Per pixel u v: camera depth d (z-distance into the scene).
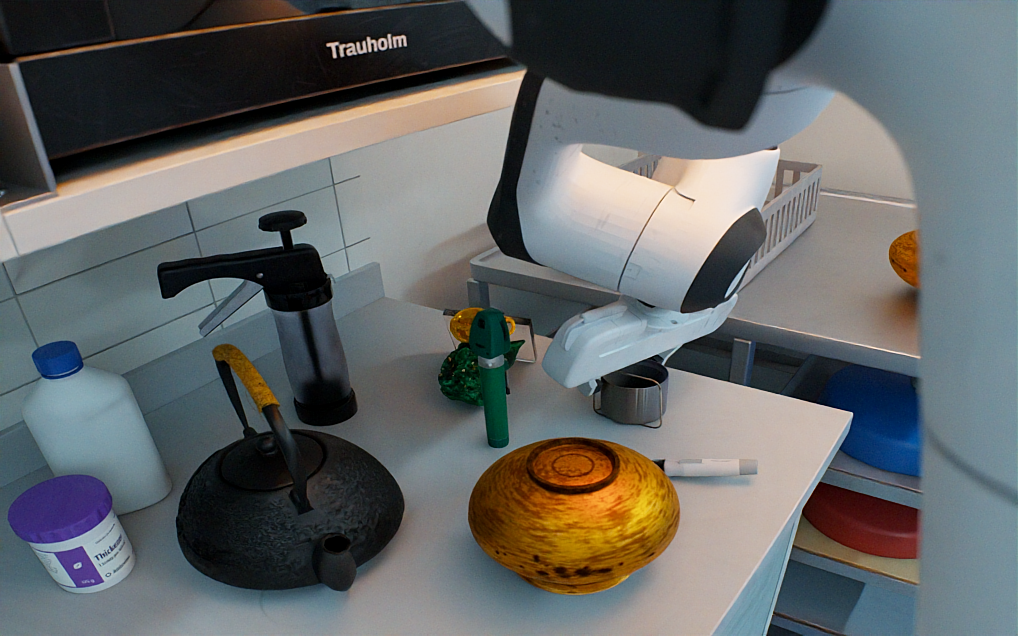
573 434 0.738
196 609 0.540
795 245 1.097
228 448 0.592
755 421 0.740
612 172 0.528
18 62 0.261
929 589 0.125
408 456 0.717
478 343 0.663
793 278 0.988
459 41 0.453
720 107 0.133
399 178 1.041
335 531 0.541
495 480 0.544
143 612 0.537
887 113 0.122
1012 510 0.096
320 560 0.504
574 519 0.498
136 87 0.302
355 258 1.011
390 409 0.795
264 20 0.343
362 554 0.552
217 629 0.522
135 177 0.300
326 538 0.492
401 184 1.048
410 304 1.034
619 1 0.123
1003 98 0.087
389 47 0.409
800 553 1.007
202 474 0.572
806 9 0.120
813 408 0.754
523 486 0.525
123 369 0.776
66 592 0.555
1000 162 0.089
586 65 0.144
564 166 0.470
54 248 0.680
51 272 0.684
